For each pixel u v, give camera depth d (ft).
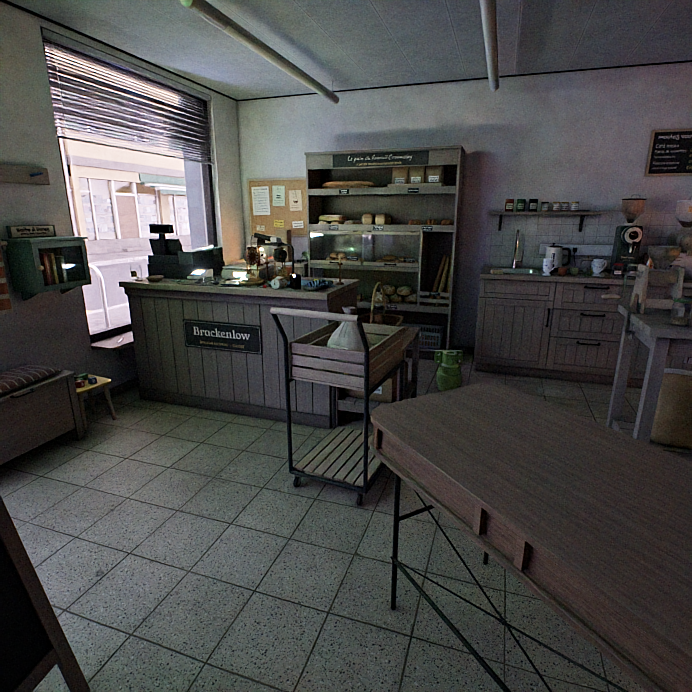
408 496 7.334
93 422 9.942
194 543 6.264
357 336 7.302
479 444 4.052
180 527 6.587
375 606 5.253
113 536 6.391
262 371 9.870
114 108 10.745
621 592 2.445
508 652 4.688
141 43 10.199
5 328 8.716
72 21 9.011
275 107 14.963
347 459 7.783
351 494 7.386
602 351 11.859
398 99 13.676
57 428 8.655
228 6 8.410
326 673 4.472
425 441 4.107
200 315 10.016
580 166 12.602
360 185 13.837
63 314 9.879
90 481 7.722
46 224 9.320
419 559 5.980
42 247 8.461
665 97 11.582
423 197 14.106
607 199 12.599
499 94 12.779
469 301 14.580
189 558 5.987
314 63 11.583
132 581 5.600
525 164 13.032
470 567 5.841
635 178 12.256
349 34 9.725
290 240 15.065
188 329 10.185
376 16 8.840
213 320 9.953
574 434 4.237
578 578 2.590
